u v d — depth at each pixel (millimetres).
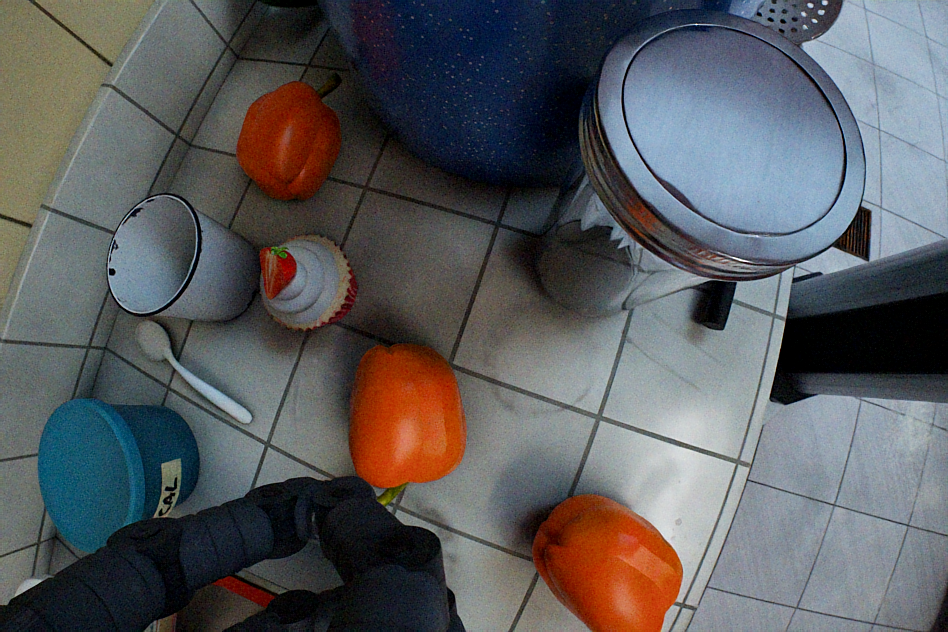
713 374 230
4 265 234
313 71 337
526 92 170
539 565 188
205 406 292
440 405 196
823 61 1048
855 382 576
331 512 86
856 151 80
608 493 229
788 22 257
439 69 172
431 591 55
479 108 191
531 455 243
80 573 53
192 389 297
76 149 244
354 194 303
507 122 197
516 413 251
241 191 324
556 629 216
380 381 200
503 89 171
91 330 302
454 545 240
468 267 275
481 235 278
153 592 61
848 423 845
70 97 243
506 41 141
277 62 348
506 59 151
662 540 172
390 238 290
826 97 84
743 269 86
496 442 249
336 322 285
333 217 302
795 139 84
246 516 86
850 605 727
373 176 303
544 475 239
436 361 212
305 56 343
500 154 232
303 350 286
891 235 905
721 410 225
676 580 159
